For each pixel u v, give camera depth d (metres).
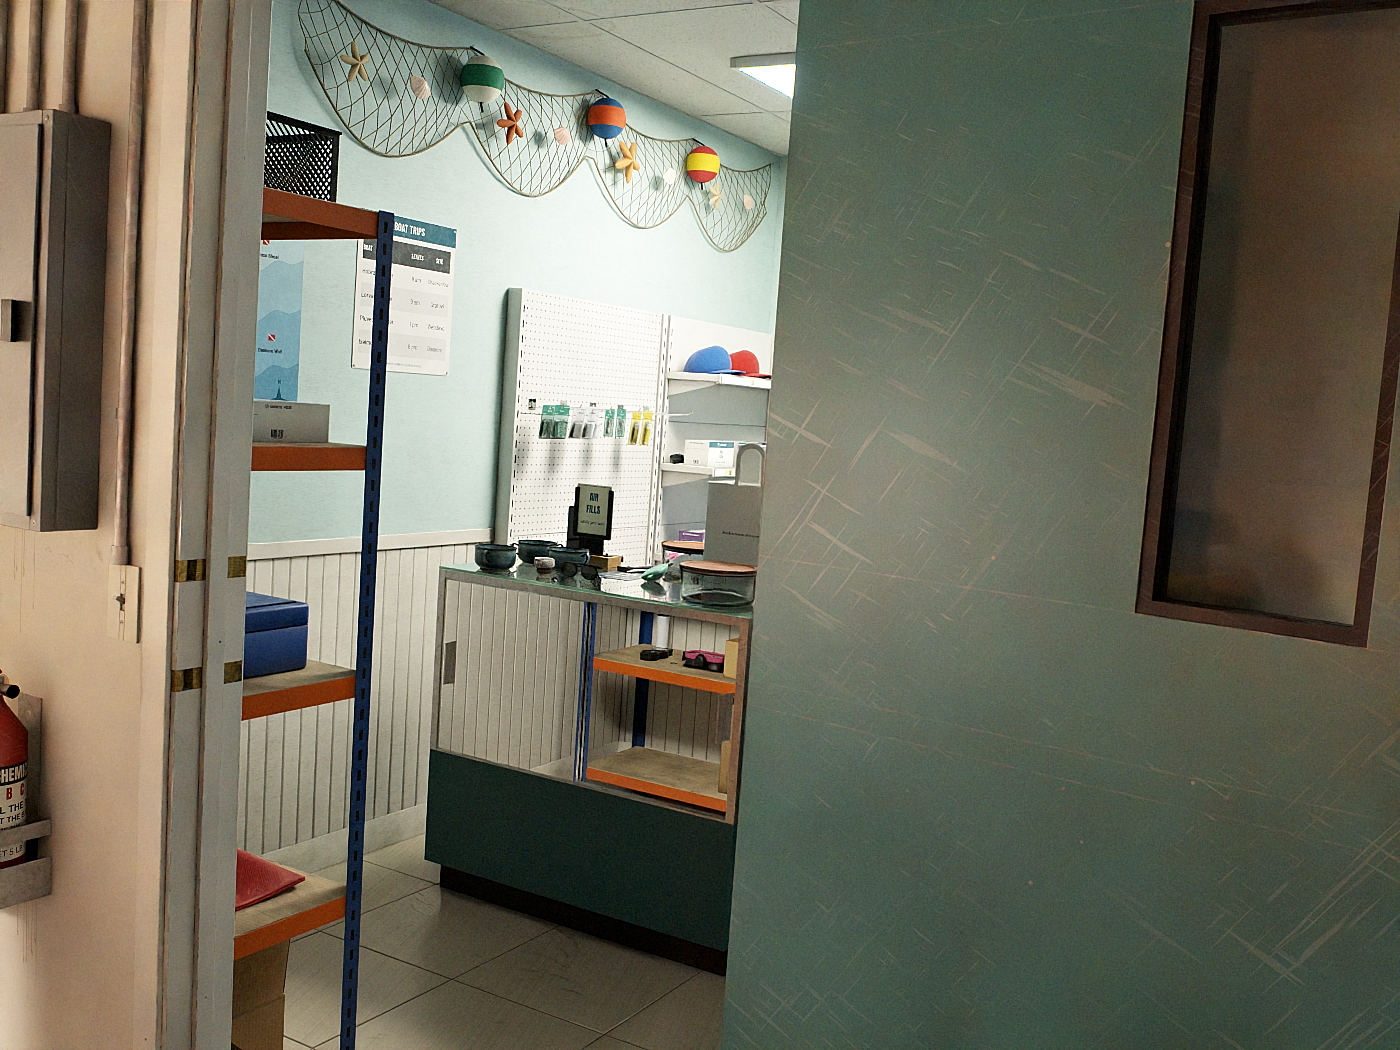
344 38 3.655
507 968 3.333
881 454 1.243
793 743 1.314
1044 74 1.132
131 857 1.960
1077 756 1.131
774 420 1.318
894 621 1.239
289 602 2.370
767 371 5.923
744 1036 1.363
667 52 4.317
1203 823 1.066
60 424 1.894
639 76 4.661
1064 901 1.142
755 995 1.352
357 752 2.395
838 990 1.289
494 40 4.192
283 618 2.333
